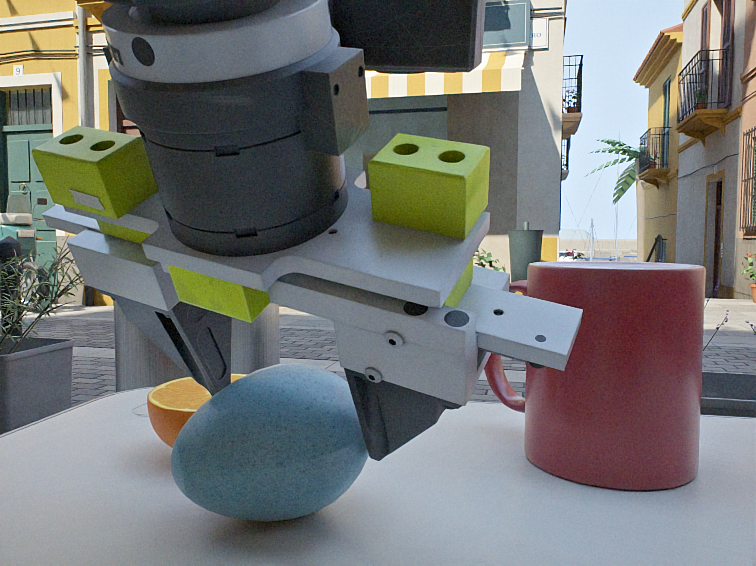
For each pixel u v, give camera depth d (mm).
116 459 311
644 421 272
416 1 204
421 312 171
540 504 260
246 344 1461
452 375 178
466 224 176
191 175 165
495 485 280
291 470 221
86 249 227
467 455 319
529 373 308
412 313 171
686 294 273
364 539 230
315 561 214
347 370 202
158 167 171
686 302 273
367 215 192
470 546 225
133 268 221
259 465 219
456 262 170
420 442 338
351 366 197
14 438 343
